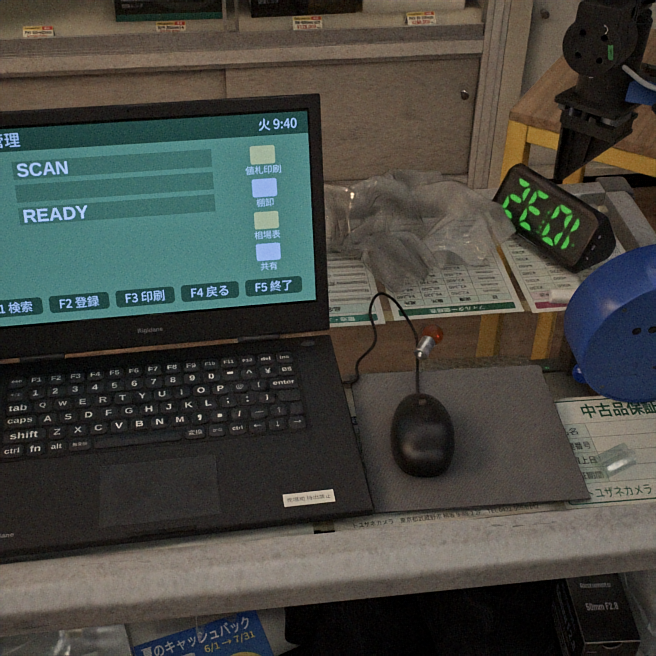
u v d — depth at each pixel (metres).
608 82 1.144
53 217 1.036
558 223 1.250
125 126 1.019
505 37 2.762
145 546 0.928
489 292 1.222
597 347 1.003
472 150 2.963
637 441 1.039
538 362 1.596
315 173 1.064
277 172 1.057
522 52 2.796
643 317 0.985
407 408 1.008
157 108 1.019
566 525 0.941
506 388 1.078
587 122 1.155
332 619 1.163
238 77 2.741
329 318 1.179
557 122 1.503
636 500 0.979
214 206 1.057
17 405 1.024
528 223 1.280
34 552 0.898
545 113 1.522
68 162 1.021
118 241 1.054
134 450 0.983
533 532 0.934
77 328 1.076
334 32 2.699
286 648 1.208
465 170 3.013
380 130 2.895
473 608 1.164
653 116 1.520
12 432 0.996
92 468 0.964
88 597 0.885
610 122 1.140
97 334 1.082
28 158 1.015
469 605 1.163
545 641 1.203
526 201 1.285
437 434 0.976
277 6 2.811
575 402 1.080
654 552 0.943
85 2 2.878
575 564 0.938
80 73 2.670
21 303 1.058
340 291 1.218
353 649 1.168
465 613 1.155
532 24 2.778
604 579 1.168
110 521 0.916
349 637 1.169
